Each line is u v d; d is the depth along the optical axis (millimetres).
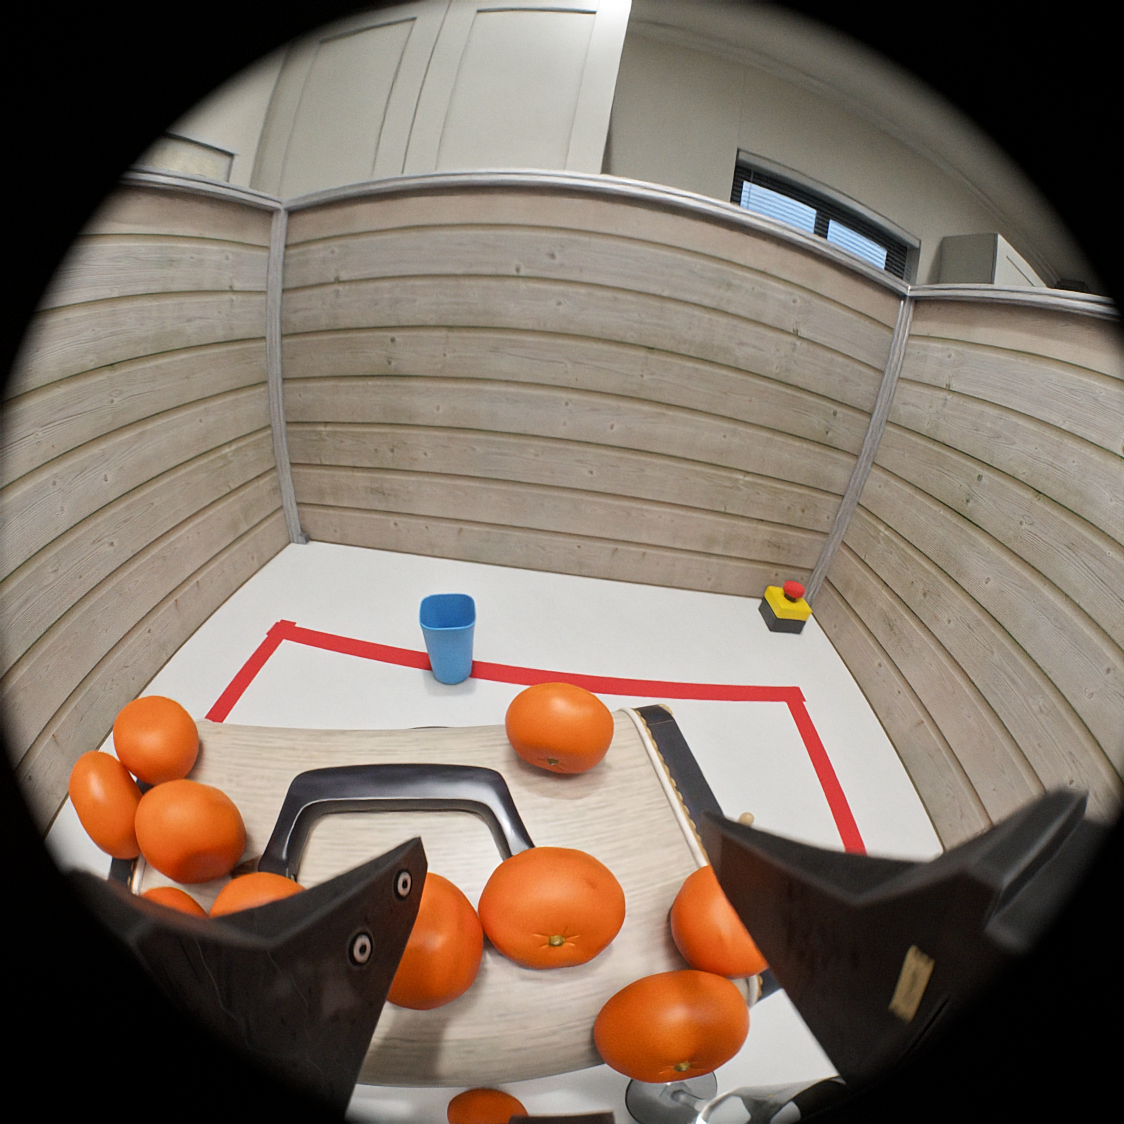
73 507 192
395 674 453
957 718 324
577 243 429
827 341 475
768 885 54
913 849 282
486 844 149
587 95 420
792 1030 143
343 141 433
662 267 443
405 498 635
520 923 93
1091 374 137
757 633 629
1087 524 172
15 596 116
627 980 101
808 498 614
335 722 373
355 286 448
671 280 452
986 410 305
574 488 623
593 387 540
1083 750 137
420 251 429
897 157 674
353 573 615
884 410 506
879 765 396
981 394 309
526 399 551
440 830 150
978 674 307
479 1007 85
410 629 527
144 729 106
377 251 422
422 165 496
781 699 499
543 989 96
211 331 341
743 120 731
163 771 106
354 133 427
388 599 574
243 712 344
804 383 514
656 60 606
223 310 348
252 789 137
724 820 78
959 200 693
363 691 419
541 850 118
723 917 100
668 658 553
